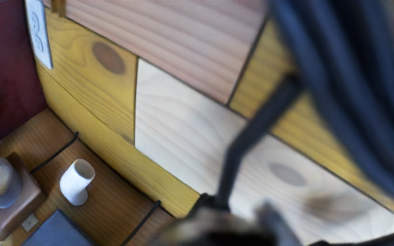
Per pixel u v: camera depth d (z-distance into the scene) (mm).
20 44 267
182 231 65
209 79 138
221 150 172
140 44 152
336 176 127
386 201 110
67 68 244
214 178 200
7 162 225
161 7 124
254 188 178
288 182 153
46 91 359
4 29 221
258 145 148
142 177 297
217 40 119
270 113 71
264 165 156
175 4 118
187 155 201
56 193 290
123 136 253
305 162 134
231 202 210
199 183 220
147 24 138
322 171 130
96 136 311
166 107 177
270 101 70
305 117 116
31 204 238
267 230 63
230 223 69
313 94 50
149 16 133
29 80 323
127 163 298
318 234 169
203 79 140
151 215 321
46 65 287
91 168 282
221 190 112
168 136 200
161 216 324
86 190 314
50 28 217
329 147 117
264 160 153
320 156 124
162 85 165
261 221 64
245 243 57
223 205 121
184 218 74
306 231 176
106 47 175
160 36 138
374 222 125
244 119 143
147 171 274
